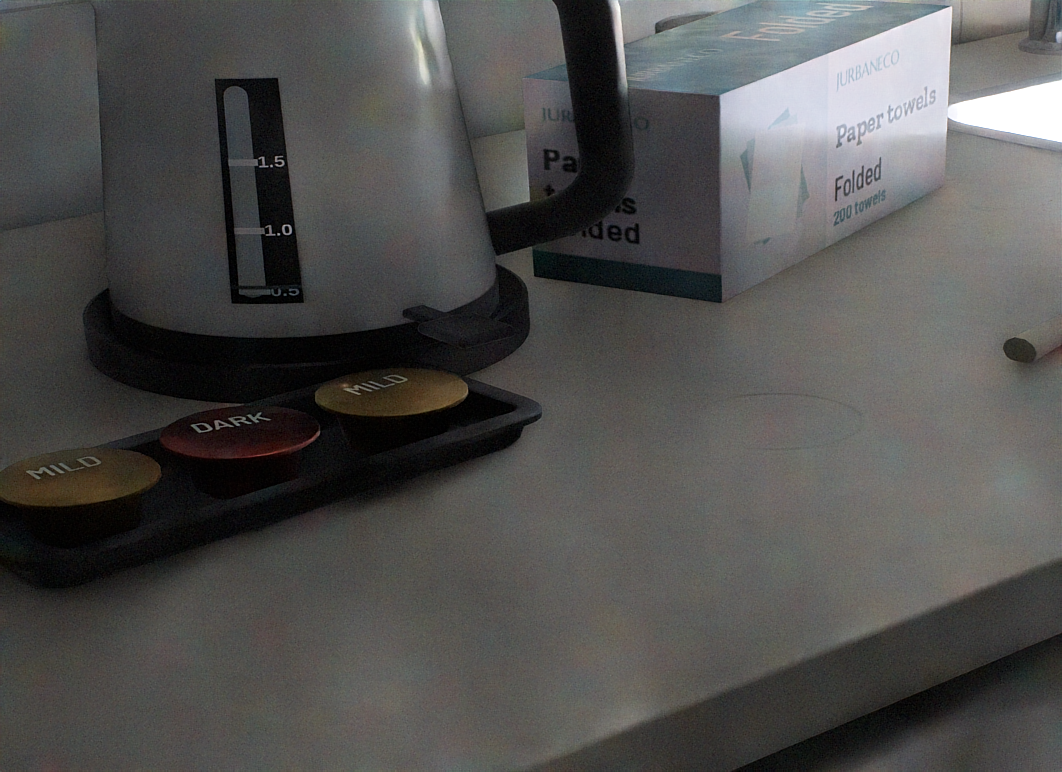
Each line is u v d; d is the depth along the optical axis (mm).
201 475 759
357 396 796
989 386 854
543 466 791
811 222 1020
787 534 726
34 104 1106
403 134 845
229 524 731
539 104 966
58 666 653
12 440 835
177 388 867
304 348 859
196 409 860
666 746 618
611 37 882
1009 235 1052
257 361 862
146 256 864
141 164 850
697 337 923
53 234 1113
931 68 1092
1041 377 862
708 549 717
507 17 1262
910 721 710
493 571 706
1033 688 728
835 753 692
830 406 839
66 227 1125
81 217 1143
